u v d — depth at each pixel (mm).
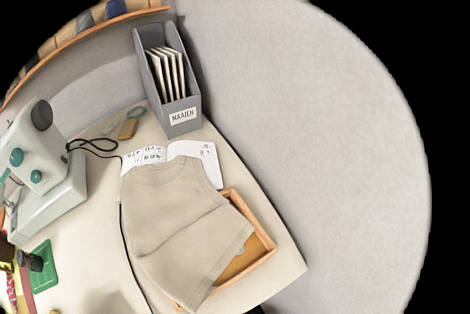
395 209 89
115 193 360
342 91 104
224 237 301
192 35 280
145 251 273
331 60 87
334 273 228
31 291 234
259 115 276
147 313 257
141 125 455
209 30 220
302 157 228
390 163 83
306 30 78
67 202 311
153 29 265
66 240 312
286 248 304
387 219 104
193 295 245
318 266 275
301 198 271
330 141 162
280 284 275
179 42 261
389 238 102
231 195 333
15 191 389
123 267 293
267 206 341
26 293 225
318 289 289
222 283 275
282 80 178
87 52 238
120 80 405
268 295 268
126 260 299
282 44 128
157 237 285
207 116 496
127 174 353
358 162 131
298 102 178
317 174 212
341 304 210
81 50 217
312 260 292
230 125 396
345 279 198
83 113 427
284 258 296
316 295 300
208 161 365
